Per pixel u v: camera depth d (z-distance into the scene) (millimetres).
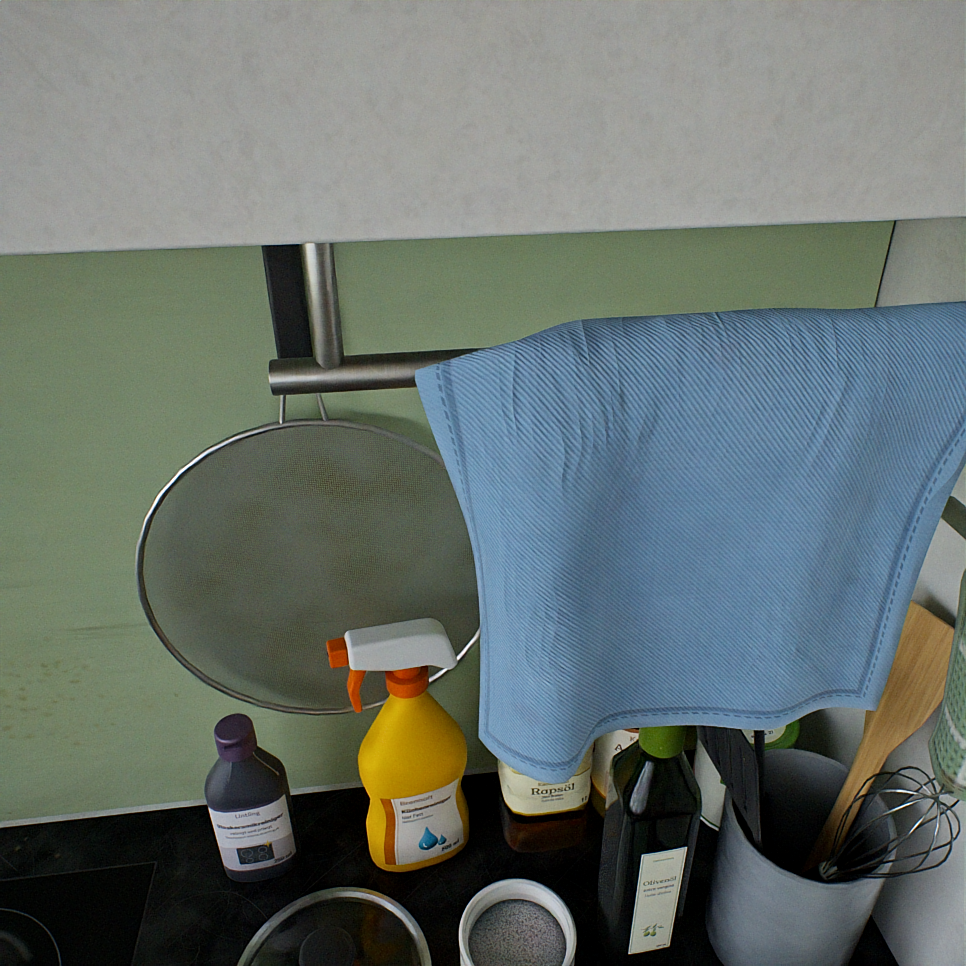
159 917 694
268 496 635
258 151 209
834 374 280
